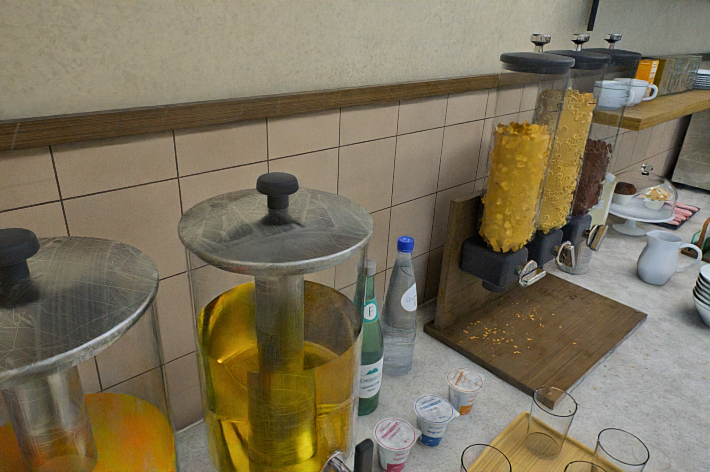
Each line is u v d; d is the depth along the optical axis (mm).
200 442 850
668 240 1416
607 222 1821
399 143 1003
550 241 1103
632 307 1299
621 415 948
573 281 1412
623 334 1153
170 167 697
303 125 827
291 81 800
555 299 1281
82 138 602
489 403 962
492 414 937
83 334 332
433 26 976
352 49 861
